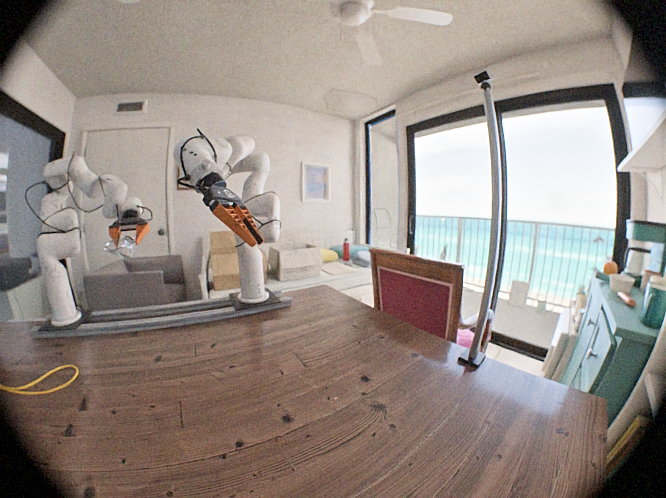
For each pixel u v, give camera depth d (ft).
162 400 0.987
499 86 3.896
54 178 1.308
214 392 1.183
